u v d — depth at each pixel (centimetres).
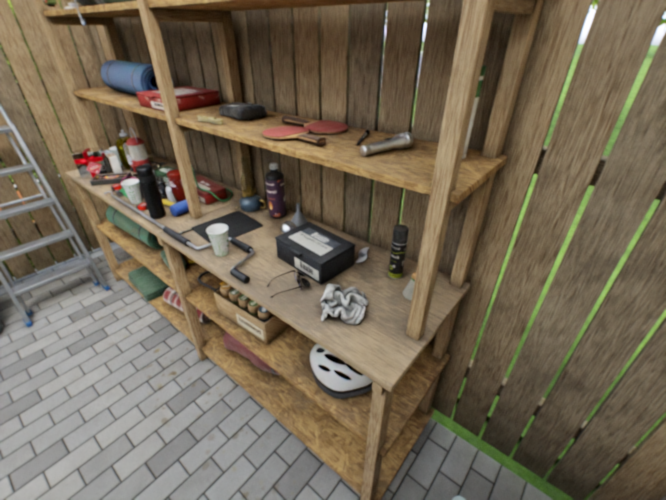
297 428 150.8
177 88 162.4
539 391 120.1
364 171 84.9
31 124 223.6
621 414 104.8
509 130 92.3
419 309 90.3
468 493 138.2
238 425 162.3
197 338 184.5
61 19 182.6
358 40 109.3
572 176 87.4
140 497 137.3
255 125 123.7
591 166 84.0
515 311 113.4
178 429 160.7
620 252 87.4
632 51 71.4
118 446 154.3
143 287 226.0
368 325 101.1
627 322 93.2
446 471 145.1
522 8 68.1
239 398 174.1
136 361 194.0
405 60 102.5
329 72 121.4
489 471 144.9
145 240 198.3
